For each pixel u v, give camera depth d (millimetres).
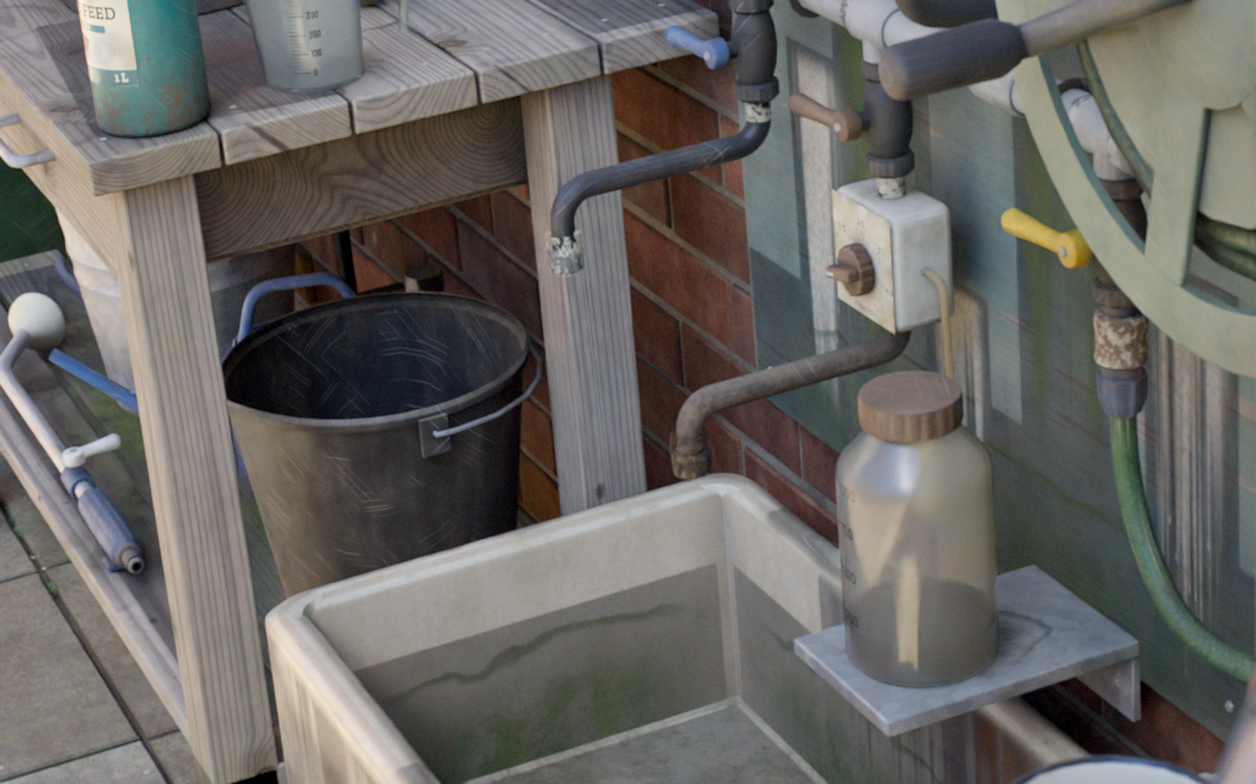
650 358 2715
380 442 2446
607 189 2169
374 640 2339
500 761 2420
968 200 2034
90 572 2809
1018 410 2036
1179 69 1390
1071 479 1988
